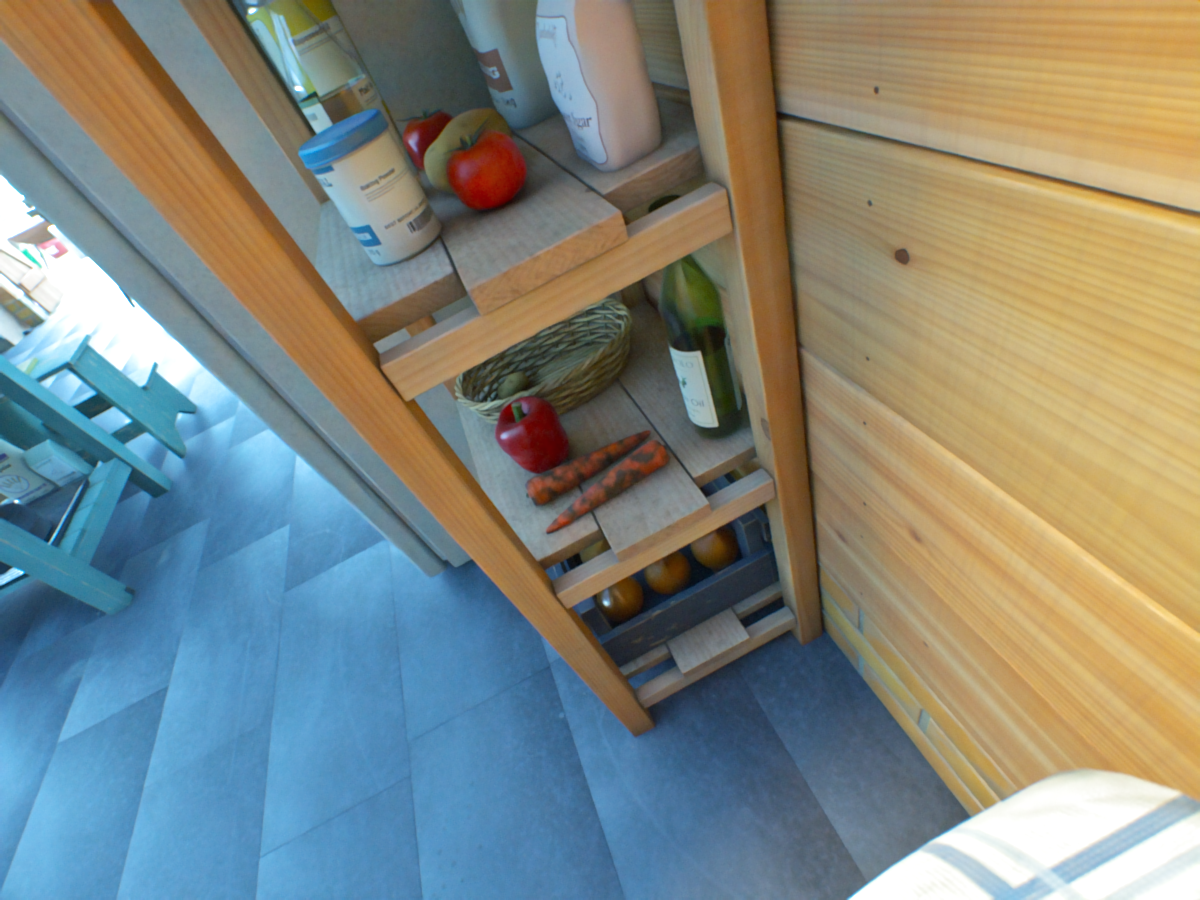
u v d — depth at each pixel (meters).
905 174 0.297
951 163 0.270
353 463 0.996
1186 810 0.096
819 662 0.889
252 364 0.833
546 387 0.707
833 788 0.774
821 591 0.819
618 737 0.915
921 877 0.116
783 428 0.558
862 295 0.384
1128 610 0.303
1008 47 0.220
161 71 0.274
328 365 0.361
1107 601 0.314
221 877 0.980
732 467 0.633
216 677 1.305
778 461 0.588
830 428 0.530
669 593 0.846
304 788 1.041
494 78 0.553
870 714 0.818
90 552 1.587
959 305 0.308
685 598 0.795
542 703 0.997
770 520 0.712
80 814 1.173
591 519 0.630
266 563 1.528
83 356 1.907
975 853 0.113
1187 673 0.287
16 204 8.865
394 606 1.268
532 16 0.520
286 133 0.615
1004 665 0.451
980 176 0.257
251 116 0.652
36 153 0.612
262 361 0.824
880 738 0.795
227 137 0.656
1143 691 0.322
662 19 0.448
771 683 0.892
